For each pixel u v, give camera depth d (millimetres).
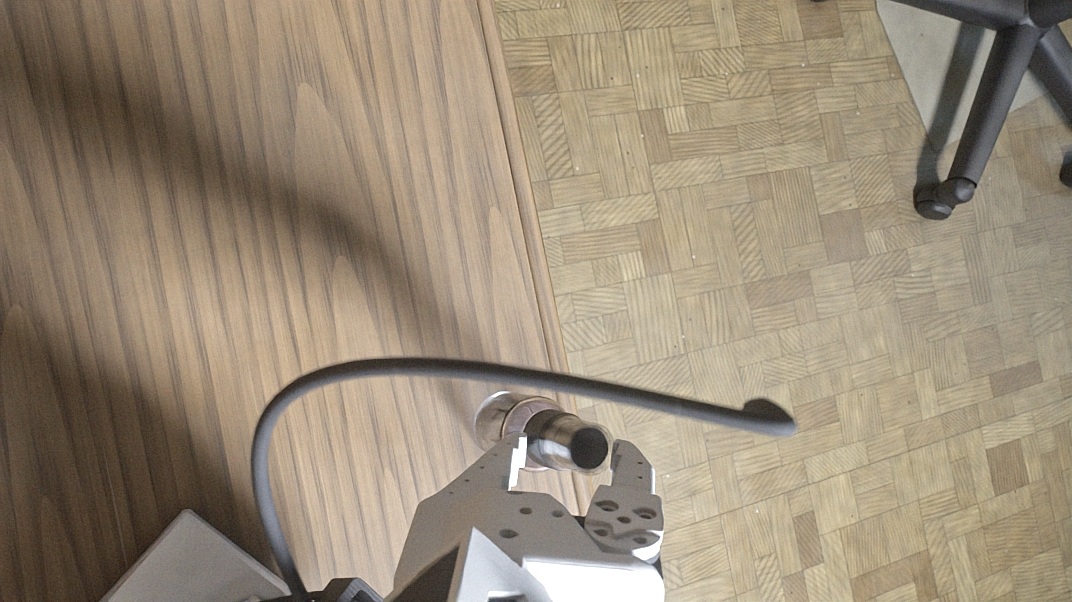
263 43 335
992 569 1322
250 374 323
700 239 1182
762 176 1228
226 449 318
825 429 1231
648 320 1143
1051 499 1379
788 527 1195
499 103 369
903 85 1338
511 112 371
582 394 115
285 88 337
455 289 355
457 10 365
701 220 1185
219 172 325
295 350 330
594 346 1112
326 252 337
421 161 354
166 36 322
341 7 347
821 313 1246
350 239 341
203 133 324
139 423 308
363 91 348
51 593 294
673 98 1185
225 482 317
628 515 215
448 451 348
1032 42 1259
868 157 1301
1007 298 1380
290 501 325
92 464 302
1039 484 1372
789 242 1235
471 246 359
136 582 294
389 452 339
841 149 1283
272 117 334
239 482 319
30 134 304
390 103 351
